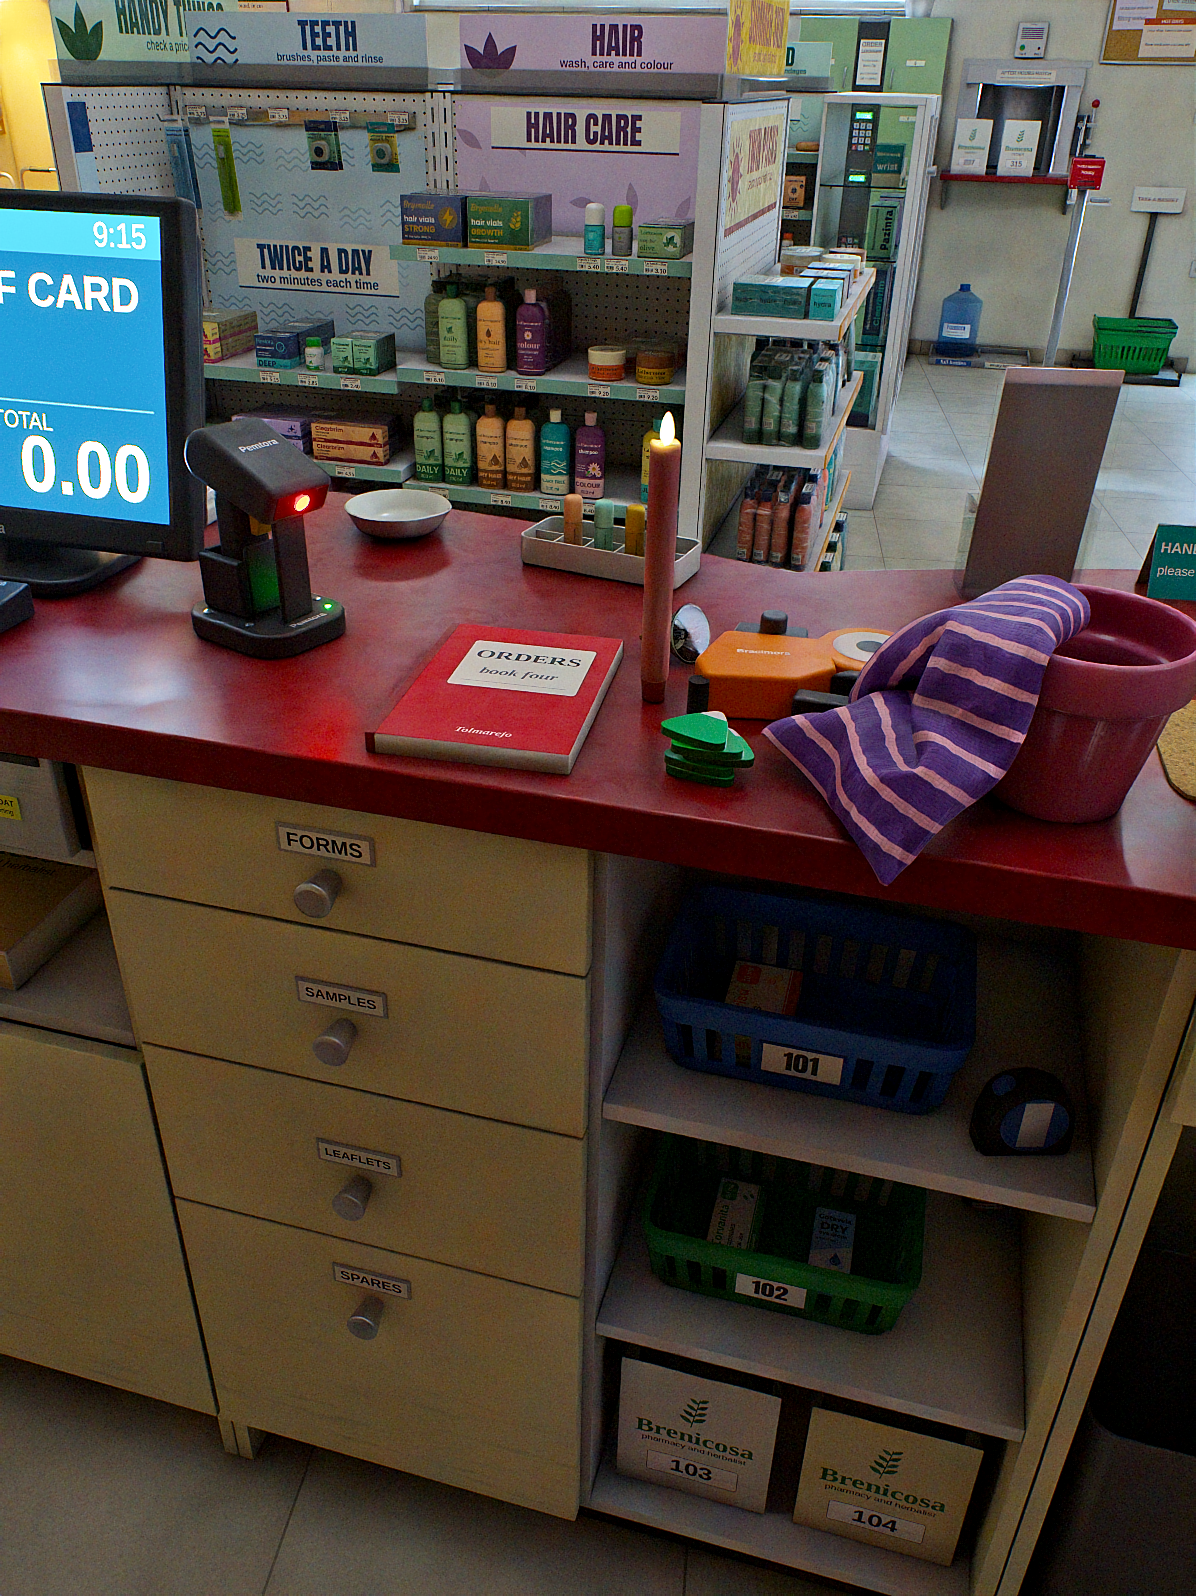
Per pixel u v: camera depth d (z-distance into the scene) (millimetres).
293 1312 1262
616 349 2771
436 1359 1234
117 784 977
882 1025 1113
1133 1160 911
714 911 1156
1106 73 6530
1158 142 6614
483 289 2914
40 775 993
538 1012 973
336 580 1190
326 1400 1325
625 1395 1265
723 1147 1361
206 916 1021
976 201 6972
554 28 2768
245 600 1040
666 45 2725
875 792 771
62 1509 1410
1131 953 961
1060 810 818
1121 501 4896
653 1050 1083
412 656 1040
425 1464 1333
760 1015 989
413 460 3058
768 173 2948
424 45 2857
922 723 768
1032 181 6545
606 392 2753
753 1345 1150
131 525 1111
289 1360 1307
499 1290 1154
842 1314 1177
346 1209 1105
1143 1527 1183
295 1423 1364
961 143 6601
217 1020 1079
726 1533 1285
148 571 1202
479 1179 1087
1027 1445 1090
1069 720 771
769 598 1171
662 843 838
